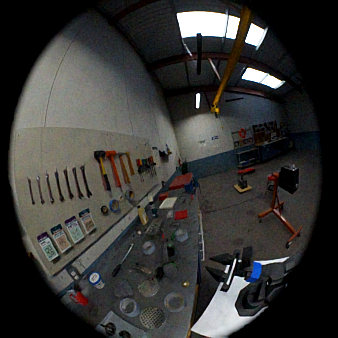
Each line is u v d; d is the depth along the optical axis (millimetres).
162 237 755
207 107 4587
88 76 593
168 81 4195
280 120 2837
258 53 1013
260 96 3242
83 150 583
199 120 4837
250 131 3950
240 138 4233
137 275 423
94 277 287
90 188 599
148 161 1605
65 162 417
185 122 5084
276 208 918
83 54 421
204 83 4232
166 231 857
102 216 640
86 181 566
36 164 182
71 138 475
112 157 859
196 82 4226
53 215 251
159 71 3390
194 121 4927
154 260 547
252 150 4049
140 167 1314
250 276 96
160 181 2076
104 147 814
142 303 223
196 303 406
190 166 5324
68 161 442
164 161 2612
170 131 4313
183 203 1325
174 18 954
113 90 1026
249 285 138
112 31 785
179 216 1023
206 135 4838
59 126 374
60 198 330
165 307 200
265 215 1029
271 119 3199
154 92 3061
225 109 4279
